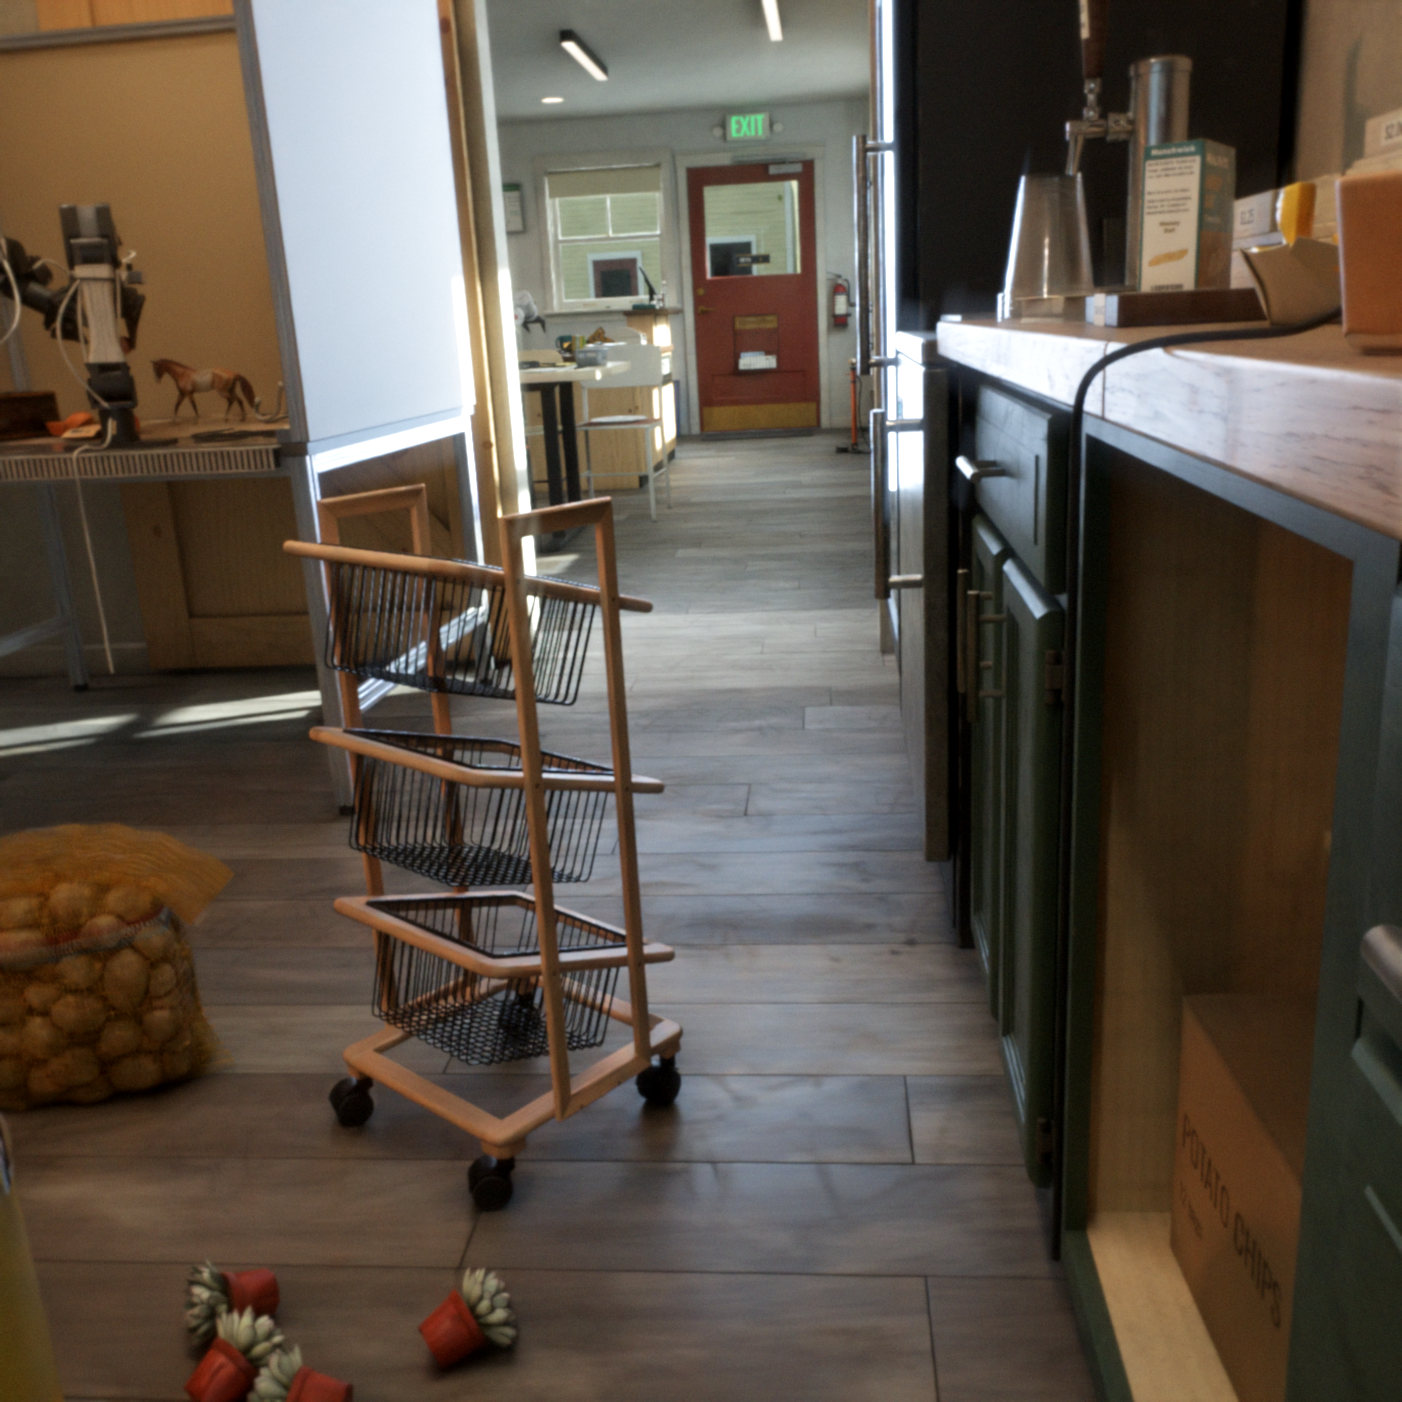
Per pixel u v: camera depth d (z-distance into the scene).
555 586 1.358
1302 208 0.679
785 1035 1.768
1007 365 0.955
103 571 3.848
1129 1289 1.089
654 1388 1.196
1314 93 2.038
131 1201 1.497
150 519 3.738
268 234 2.348
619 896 2.222
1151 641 1.037
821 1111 1.596
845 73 8.970
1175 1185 1.108
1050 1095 1.205
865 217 2.196
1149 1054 1.136
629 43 7.622
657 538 5.828
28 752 3.202
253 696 3.595
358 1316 1.303
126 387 2.529
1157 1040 1.131
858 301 2.237
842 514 6.225
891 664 3.571
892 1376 1.195
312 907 2.245
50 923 1.645
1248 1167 0.928
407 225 2.945
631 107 9.916
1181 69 1.736
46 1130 1.642
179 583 3.784
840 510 6.354
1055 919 1.157
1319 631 1.023
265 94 2.287
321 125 2.509
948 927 2.049
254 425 2.993
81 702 3.629
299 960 2.056
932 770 1.756
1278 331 0.510
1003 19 2.082
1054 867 1.144
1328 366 0.345
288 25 2.377
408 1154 1.555
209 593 3.804
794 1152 1.521
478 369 3.541
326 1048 1.797
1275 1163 0.877
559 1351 1.245
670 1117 1.600
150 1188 1.518
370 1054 1.603
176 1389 1.224
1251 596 1.020
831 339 10.584
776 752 2.907
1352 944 0.486
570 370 5.353
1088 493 0.985
